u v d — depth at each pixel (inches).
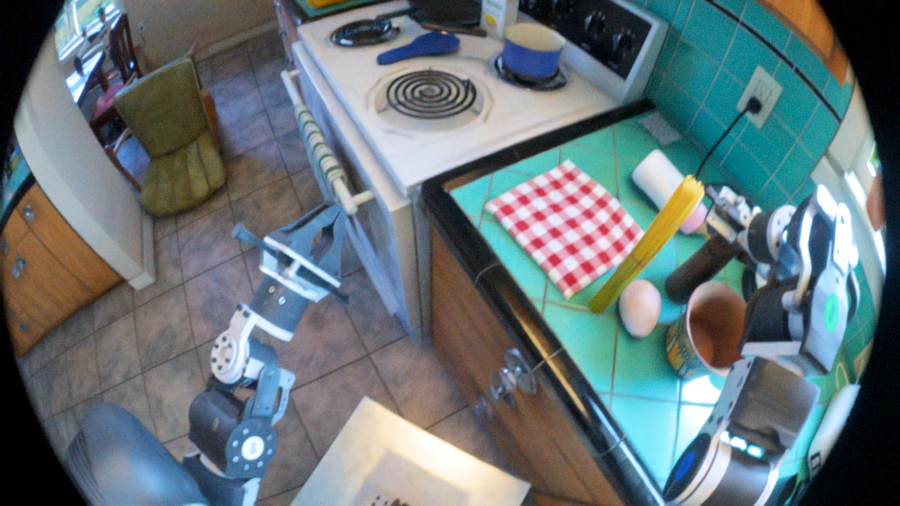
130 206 56.61
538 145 25.64
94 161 44.15
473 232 21.49
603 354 17.68
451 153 25.36
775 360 6.69
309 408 47.94
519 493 27.49
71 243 39.93
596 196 22.96
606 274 20.29
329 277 15.12
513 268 20.43
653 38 24.34
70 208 35.91
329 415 47.59
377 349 53.55
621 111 28.68
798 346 5.89
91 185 41.82
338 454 29.18
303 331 54.46
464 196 23.14
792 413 5.44
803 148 17.26
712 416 7.76
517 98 29.26
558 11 30.56
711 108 24.38
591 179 23.74
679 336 15.86
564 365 17.18
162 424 43.20
